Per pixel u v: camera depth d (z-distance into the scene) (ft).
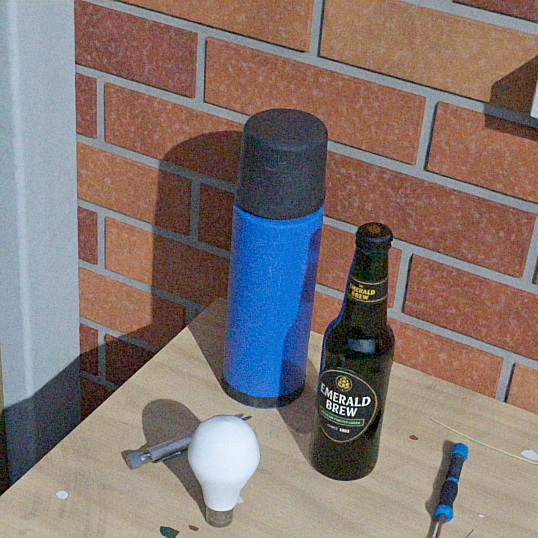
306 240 3.788
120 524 3.766
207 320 4.496
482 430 4.082
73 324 5.080
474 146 3.826
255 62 4.078
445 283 4.124
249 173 3.695
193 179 4.465
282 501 3.841
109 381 5.202
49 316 4.913
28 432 5.132
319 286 4.413
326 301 4.416
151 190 4.575
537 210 3.839
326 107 4.028
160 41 4.232
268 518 3.788
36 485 3.883
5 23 4.122
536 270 3.943
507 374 4.191
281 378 4.073
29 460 5.221
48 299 4.864
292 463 3.963
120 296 4.924
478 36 3.649
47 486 3.880
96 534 3.735
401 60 3.810
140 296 4.868
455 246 4.035
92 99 4.502
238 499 3.844
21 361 4.929
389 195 4.065
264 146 3.618
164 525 3.764
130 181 4.605
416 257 4.135
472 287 4.078
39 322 4.870
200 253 4.605
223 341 4.409
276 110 3.738
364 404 3.716
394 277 4.216
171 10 4.144
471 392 4.220
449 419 4.120
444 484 3.847
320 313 4.454
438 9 3.684
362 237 3.464
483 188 3.897
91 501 3.835
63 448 4.005
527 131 3.715
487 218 3.923
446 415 4.134
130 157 4.564
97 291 4.975
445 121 3.836
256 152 3.643
